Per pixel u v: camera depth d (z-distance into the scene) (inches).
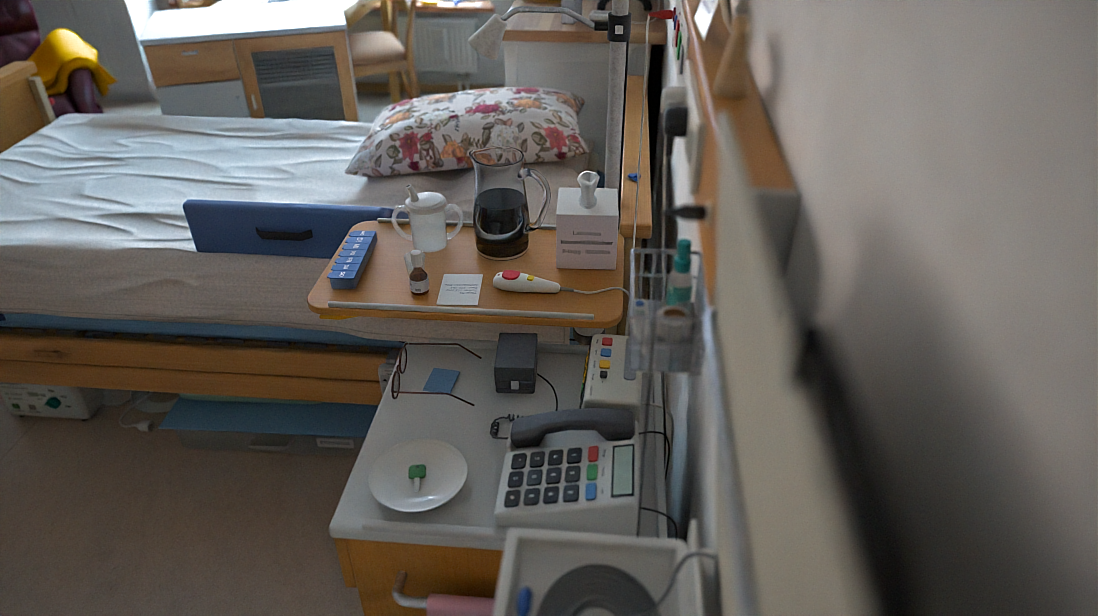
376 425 49.56
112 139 101.64
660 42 98.97
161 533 81.87
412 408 50.88
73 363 83.16
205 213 72.91
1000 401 11.07
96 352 81.29
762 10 31.65
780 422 12.24
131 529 82.34
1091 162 9.22
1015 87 11.08
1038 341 10.17
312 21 119.50
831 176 20.32
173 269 74.69
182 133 102.86
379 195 85.40
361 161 87.77
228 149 98.55
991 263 11.53
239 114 121.19
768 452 13.82
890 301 15.60
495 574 44.10
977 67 12.29
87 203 86.22
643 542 31.58
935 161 13.74
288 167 93.79
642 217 66.83
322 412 90.53
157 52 113.26
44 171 93.31
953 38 13.24
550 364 54.59
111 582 76.90
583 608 29.68
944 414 12.87
